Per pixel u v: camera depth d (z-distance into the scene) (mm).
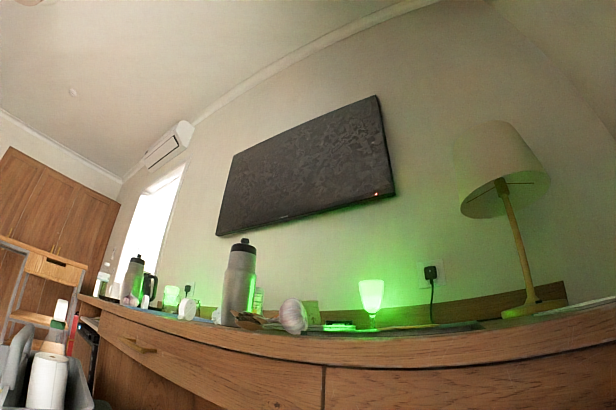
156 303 1420
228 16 1468
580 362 124
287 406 248
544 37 666
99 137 2544
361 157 944
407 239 779
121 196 3167
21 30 1131
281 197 1085
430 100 957
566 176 553
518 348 153
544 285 485
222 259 1224
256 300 832
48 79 1646
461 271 645
